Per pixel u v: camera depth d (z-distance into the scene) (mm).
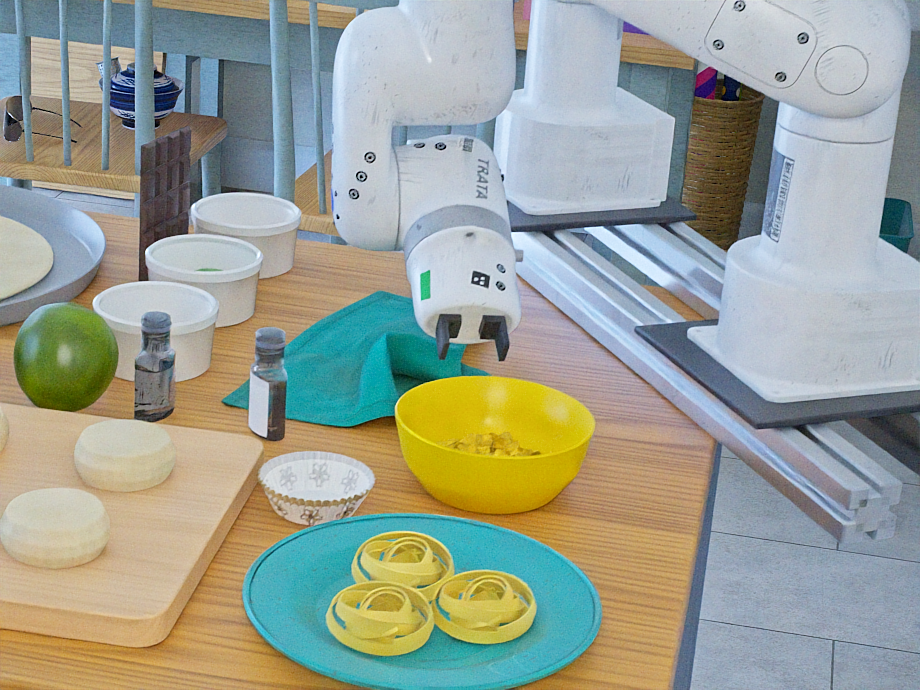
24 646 1114
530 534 1283
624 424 1452
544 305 1664
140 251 1615
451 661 1118
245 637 1140
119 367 1457
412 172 1439
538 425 1379
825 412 1379
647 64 3242
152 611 1120
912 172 4540
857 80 1255
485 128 3113
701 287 1674
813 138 1369
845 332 1391
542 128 1728
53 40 4662
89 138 3567
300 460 1317
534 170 1744
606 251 4373
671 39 1275
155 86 3594
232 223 1729
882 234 4253
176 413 1414
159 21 3424
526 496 1288
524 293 1686
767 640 3021
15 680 1083
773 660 2968
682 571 1251
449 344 1379
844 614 3113
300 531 1218
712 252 1692
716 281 1637
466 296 1388
